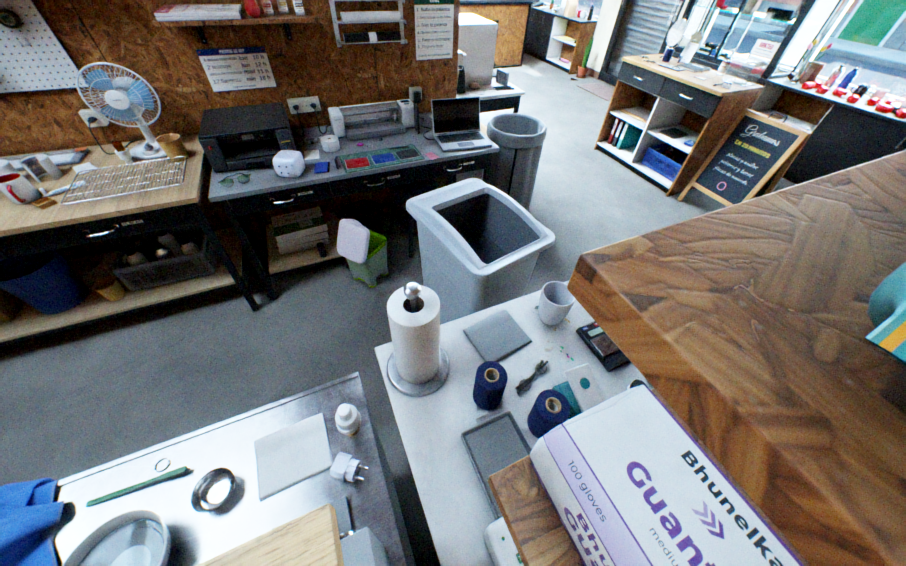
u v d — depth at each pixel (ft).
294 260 6.845
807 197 0.460
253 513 2.051
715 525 0.753
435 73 7.049
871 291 0.335
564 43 19.867
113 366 5.550
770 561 0.713
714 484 0.811
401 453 4.812
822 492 0.209
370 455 2.305
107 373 5.461
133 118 4.952
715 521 0.758
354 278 7.138
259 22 4.809
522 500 0.933
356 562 1.309
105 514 2.017
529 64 20.015
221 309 6.456
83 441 4.745
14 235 4.145
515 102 8.626
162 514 2.028
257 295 6.736
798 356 0.277
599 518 0.753
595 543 0.751
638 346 0.315
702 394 0.266
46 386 5.270
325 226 6.951
